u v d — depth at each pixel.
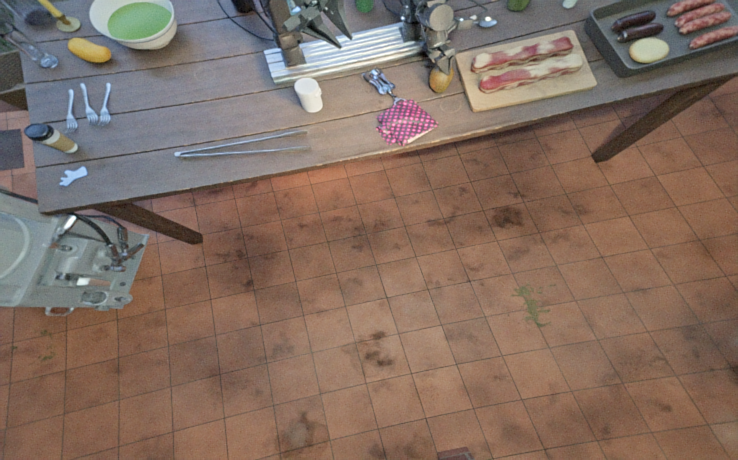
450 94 1.244
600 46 1.245
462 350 1.693
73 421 1.685
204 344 1.753
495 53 1.216
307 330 1.749
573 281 1.771
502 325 1.720
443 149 2.024
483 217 1.890
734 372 1.638
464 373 1.664
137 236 1.871
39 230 1.437
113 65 1.326
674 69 1.224
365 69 1.288
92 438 1.661
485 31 1.309
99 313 1.822
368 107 1.241
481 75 1.236
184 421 1.659
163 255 1.899
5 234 1.345
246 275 1.847
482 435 1.592
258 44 1.336
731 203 1.859
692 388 1.624
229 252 1.889
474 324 1.726
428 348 1.701
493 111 1.214
